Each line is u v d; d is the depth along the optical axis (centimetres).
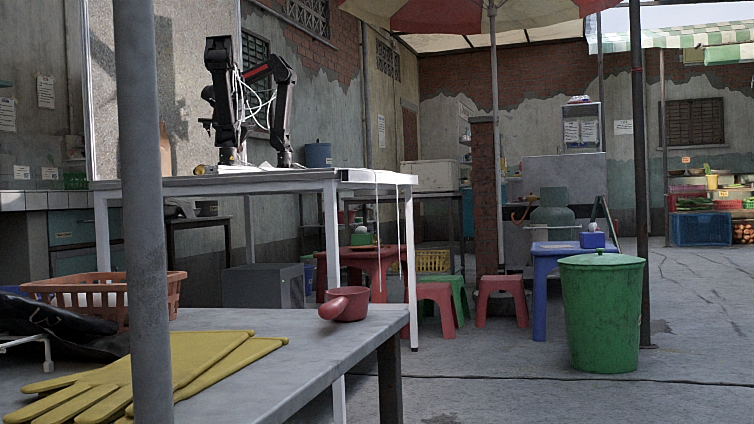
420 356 312.0
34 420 43.5
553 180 468.4
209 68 222.3
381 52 885.5
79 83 335.1
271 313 88.6
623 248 812.7
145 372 37.3
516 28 496.8
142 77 37.1
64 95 324.9
